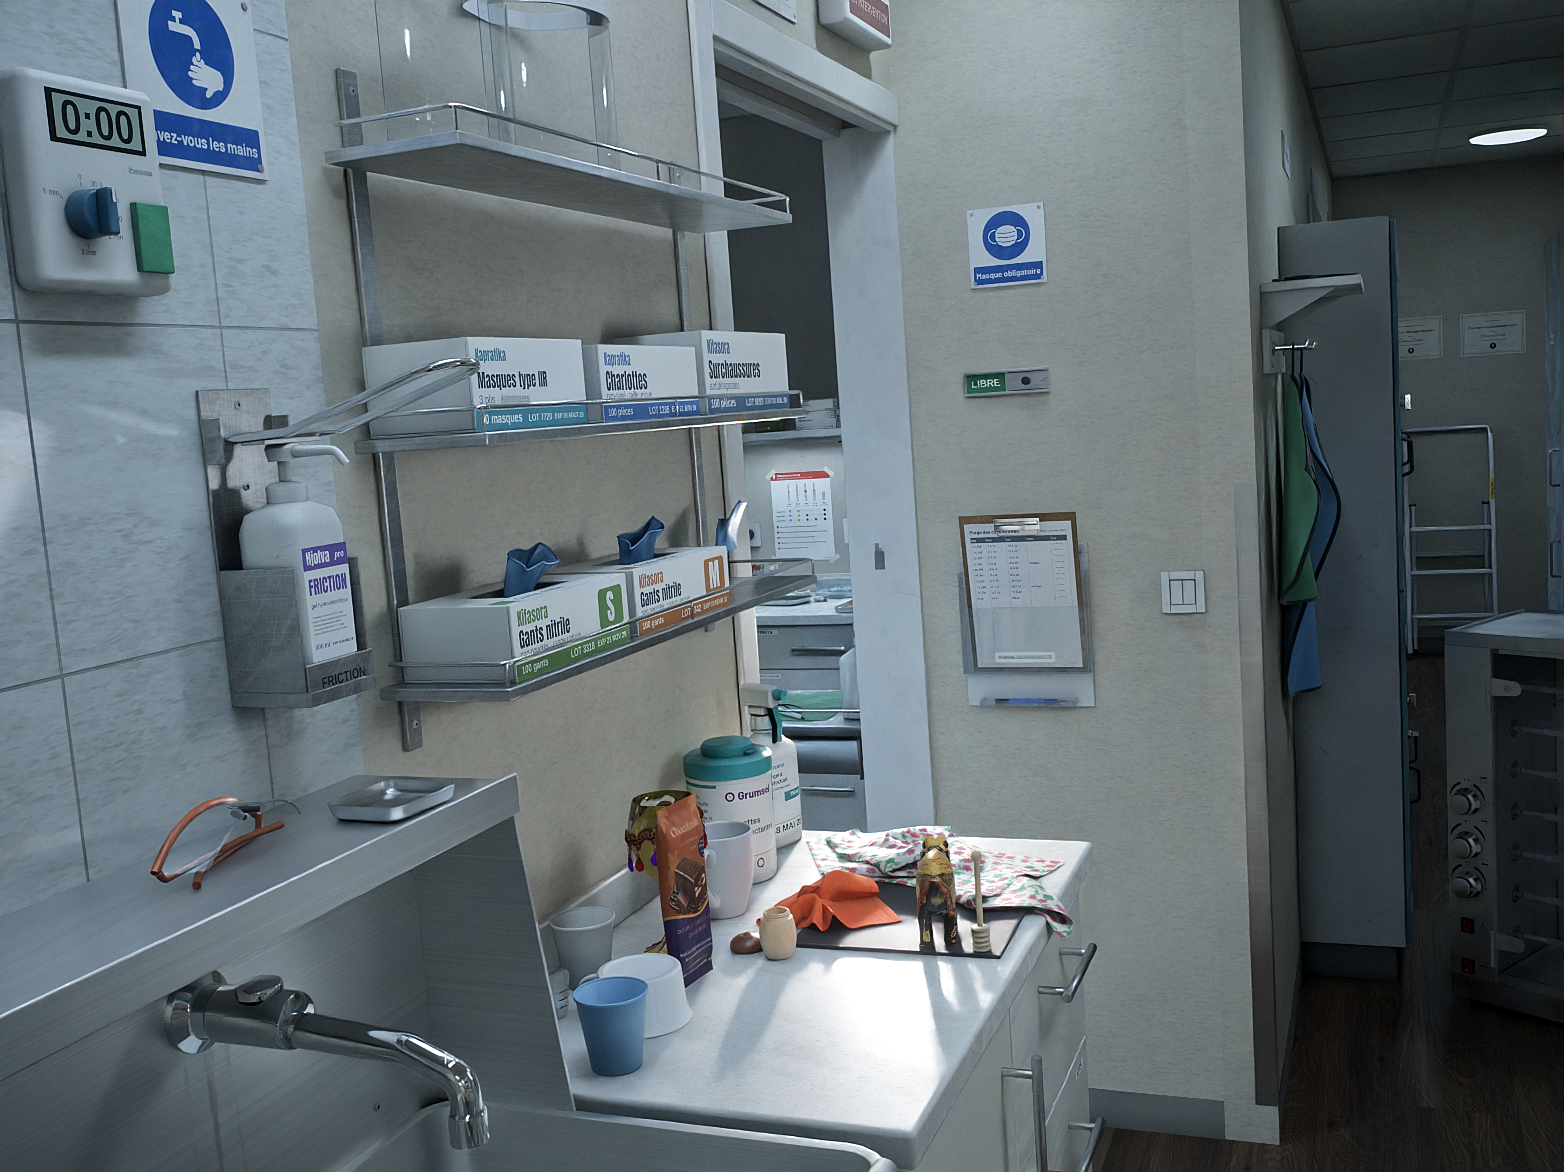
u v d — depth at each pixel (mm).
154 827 1155
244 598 1214
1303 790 3731
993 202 2928
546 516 1719
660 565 1674
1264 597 2950
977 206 2941
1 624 1032
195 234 1209
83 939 962
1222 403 2824
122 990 903
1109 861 3019
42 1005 849
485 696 1372
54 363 1078
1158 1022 3027
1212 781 2924
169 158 1180
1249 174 2853
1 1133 957
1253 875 2919
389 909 1332
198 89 1211
